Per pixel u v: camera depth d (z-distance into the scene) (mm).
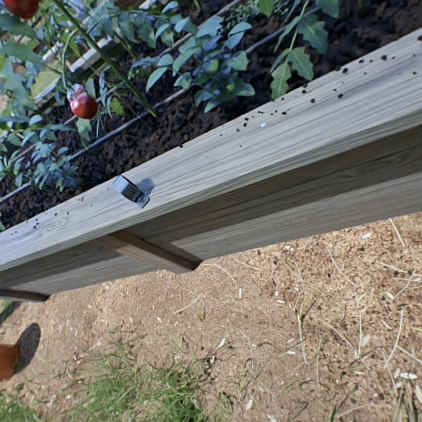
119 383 890
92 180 811
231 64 447
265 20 702
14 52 398
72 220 586
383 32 471
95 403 984
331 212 688
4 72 412
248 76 642
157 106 792
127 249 768
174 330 953
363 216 720
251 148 384
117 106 925
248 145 390
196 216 678
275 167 360
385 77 316
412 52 312
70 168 747
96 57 1339
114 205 518
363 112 310
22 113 1215
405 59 313
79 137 1090
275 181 541
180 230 750
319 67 516
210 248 905
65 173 739
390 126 299
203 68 471
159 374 857
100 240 695
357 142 321
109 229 523
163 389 828
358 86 331
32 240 653
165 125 735
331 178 540
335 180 548
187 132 656
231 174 381
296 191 581
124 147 817
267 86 565
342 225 771
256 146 380
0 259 709
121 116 940
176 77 846
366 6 506
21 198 1147
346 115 321
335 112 332
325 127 329
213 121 622
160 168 491
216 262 993
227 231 772
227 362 759
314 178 538
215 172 402
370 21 492
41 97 1544
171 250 903
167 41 511
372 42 476
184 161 460
